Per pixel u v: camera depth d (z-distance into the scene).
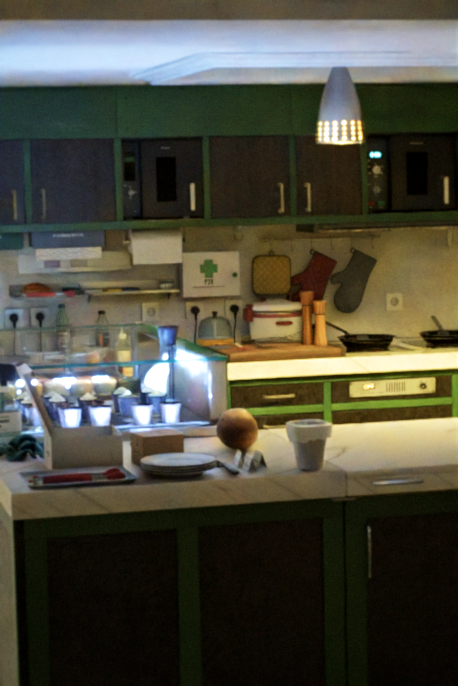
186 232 8.005
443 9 4.518
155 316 7.982
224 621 4.675
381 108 7.795
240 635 4.690
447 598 4.832
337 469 4.719
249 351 7.472
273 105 7.671
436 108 7.860
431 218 7.903
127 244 7.942
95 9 4.294
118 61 5.897
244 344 7.775
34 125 7.419
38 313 7.842
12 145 7.405
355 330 8.253
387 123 7.809
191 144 7.609
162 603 4.627
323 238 8.128
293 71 6.716
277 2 4.407
